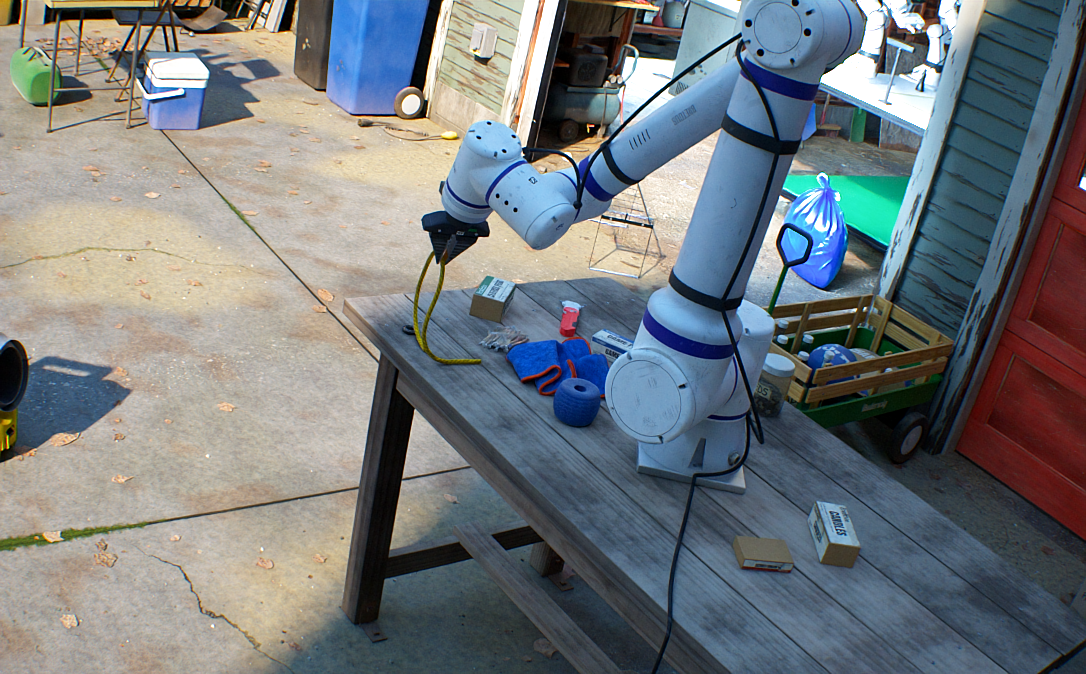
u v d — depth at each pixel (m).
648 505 1.892
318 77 6.747
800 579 1.775
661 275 5.164
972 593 1.822
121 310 3.764
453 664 2.571
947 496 3.808
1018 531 3.671
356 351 3.880
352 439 3.369
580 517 1.817
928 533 1.983
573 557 1.903
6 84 5.828
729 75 1.746
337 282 4.355
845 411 3.602
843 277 5.721
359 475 3.204
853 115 8.779
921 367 3.790
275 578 2.705
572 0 6.442
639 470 1.979
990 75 3.723
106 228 4.349
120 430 3.115
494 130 1.918
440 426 2.212
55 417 3.086
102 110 5.701
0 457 2.839
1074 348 3.674
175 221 4.559
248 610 2.573
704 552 1.796
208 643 2.433
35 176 4.688
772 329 1.919
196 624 2.480
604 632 2.796
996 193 3.762
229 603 2.577
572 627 2.472
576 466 1.959
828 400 3.704
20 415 3.045
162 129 5.586
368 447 2.447
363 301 2.375
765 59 1.526
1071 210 3.630
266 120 6.070
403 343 2.240
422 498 3.171
